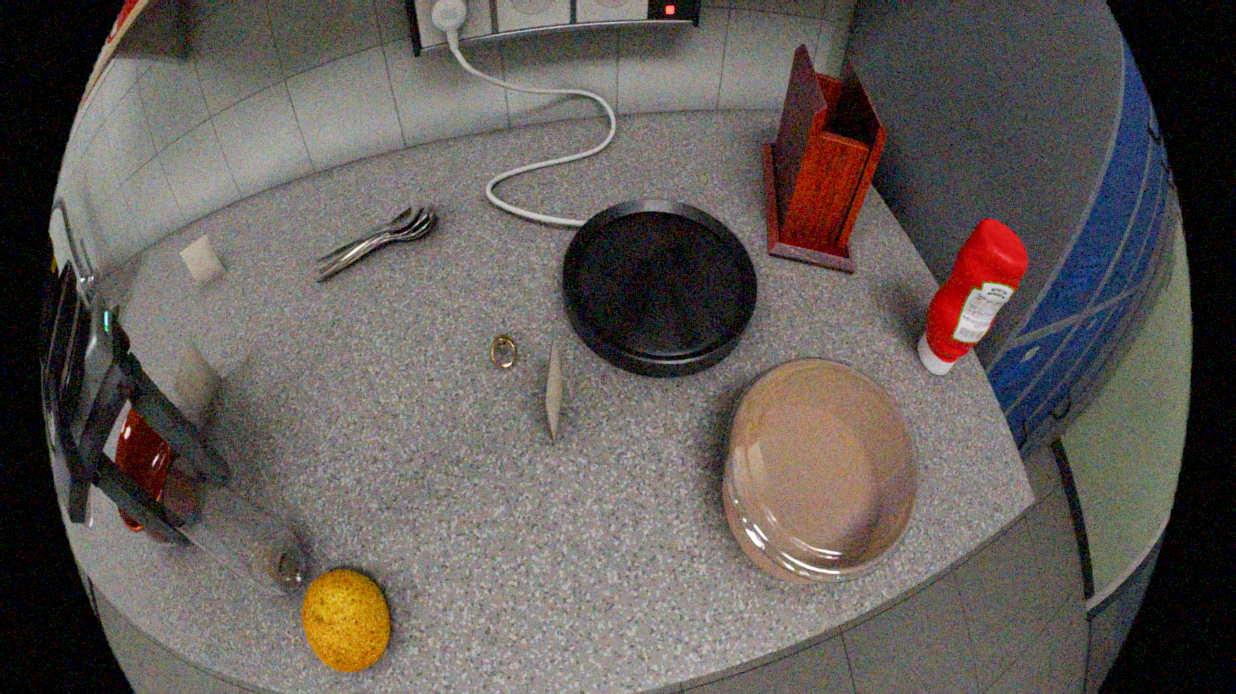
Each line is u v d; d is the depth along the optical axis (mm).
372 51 480
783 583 310
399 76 518
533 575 313
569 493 348
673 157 581
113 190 392
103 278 488
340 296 449
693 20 500
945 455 361
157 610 226
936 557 310
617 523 336
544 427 378
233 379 387
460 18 417
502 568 315
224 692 774
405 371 402
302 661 254
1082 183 249
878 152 390
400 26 468
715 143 604
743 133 622
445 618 291
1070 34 188
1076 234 278
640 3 474
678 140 604
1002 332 408
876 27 515
